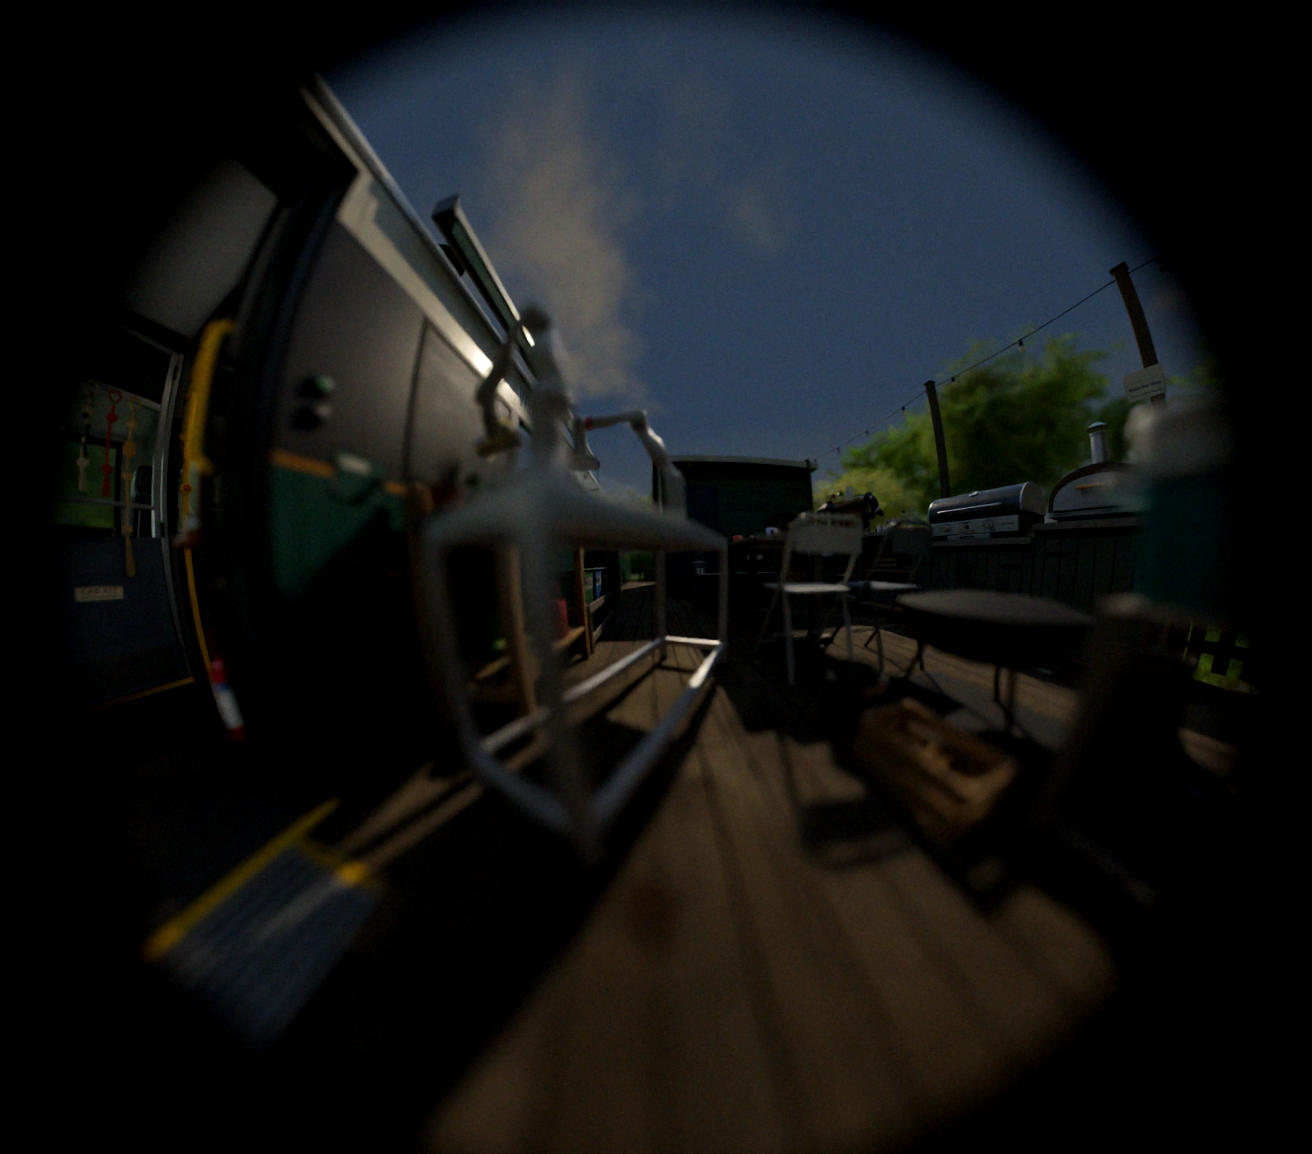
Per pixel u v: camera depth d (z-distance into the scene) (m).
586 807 0.348
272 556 0.307
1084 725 0.155
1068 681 0.518
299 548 0.368
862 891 0.259
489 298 0.897
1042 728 0.394
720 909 0.289
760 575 2.960
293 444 0.316
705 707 0.997
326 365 0.336
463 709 0.507
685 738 0.807
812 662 1.328
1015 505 0.867
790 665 1.077
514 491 0.279
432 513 0.768
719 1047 0.108
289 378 0.262
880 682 0.979
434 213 0.402
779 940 0.224
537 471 0.269
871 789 0.468
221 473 0.197
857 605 2.527
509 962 0.196
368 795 0.433
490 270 0.737
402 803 0.444
